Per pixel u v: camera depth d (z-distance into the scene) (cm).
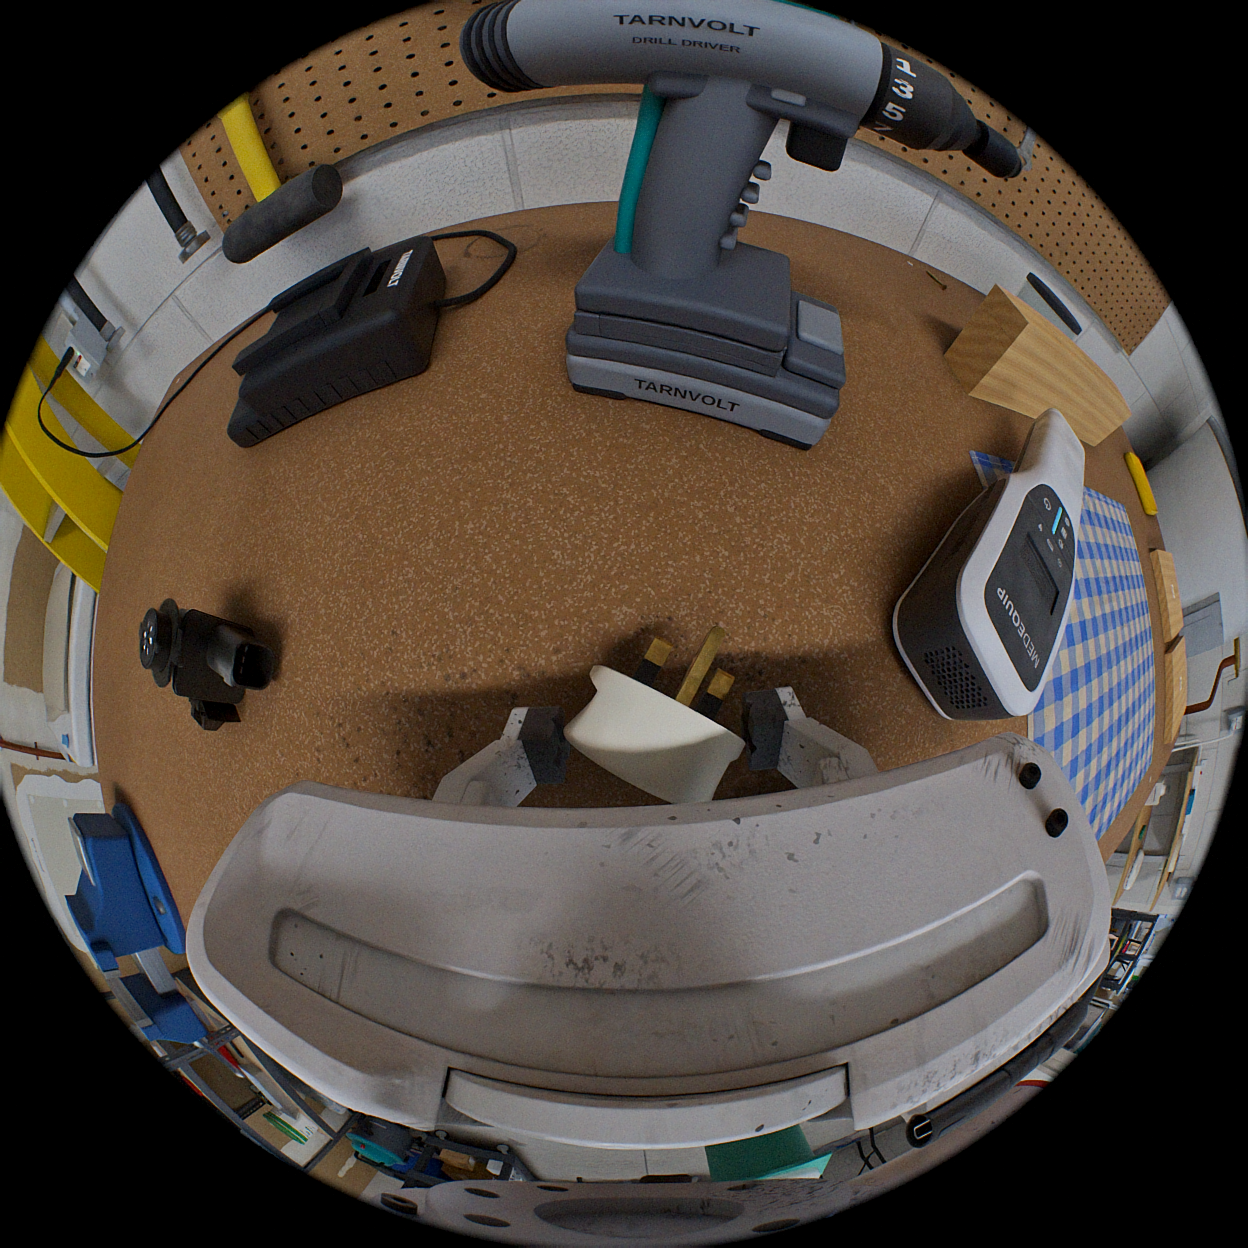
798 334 13.2
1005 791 5.2
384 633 15.7
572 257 21.0
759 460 17.0
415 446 17.6
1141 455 30.9
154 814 13.0
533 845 6.8
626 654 15.4
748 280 12.1
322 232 18.7
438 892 5.8
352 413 18.4
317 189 10.8
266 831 6.4
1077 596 15.3
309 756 14.5
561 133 15.6
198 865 12.6
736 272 12.2
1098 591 15.4
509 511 16.7
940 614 11.3
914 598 13.2
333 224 18.5
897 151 9.9
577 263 20.7
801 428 15.7
